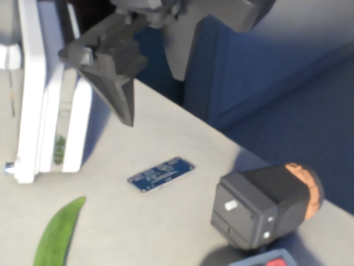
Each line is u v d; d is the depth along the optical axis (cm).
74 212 57.2
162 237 56.7
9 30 80.9
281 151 229.1
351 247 57.4
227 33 208.6
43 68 53.1
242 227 53.9
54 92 55.0
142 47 203.5
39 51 53.9
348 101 255.4
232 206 53.3
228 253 55.8
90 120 68.5
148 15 48.9
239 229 54.3
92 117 68.9
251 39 222.2
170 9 50.6
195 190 61.5
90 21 244.5
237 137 233.3
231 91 229.0
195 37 57.7
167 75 219.2
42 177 61.4
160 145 66.2
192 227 57.8
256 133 235.9
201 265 54.6
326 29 256.4
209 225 58.2
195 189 61.6
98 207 58.9
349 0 258.2
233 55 219.1
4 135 65.6
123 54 47.1
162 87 220.4
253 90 239.3
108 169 62.8
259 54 230.4
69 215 56.5
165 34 58.6
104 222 57.5
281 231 55.7
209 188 61.8
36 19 57.8
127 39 48.1
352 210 209.1
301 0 233.0
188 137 67.5
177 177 62.1
